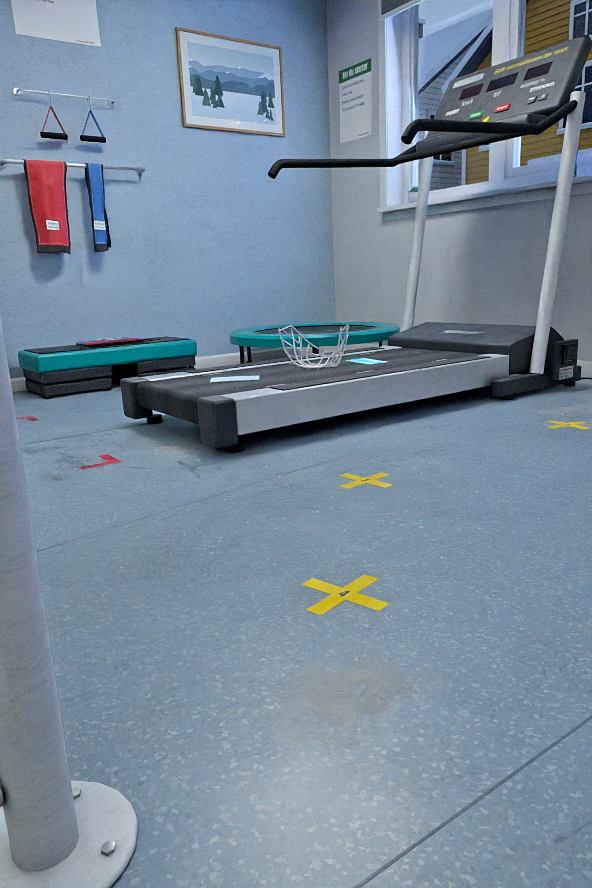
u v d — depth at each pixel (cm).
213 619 104.7
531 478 167.7
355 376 229.9
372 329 359.8
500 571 116.9
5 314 339.7
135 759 74.6
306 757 73.7
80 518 153.1
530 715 79.0
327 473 179.6
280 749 75.2
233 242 408.6
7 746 56.6
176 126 374.8
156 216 377.2
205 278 401.8
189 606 109.3
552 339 286.7
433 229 380.7
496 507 148.4
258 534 138.8
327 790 68.9
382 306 425.4
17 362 347.2
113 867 59.9
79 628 103.8
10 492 52.4
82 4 335.3
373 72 395.9
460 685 85.3
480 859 60.0
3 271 335.6
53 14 328.3
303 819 65.3
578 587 109.9
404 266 403.9
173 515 152.4
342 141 427.0
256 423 204.2
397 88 393.9
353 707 81.9
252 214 412.9
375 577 116.7
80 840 63.0
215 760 73.9
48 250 336.3
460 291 373.1
